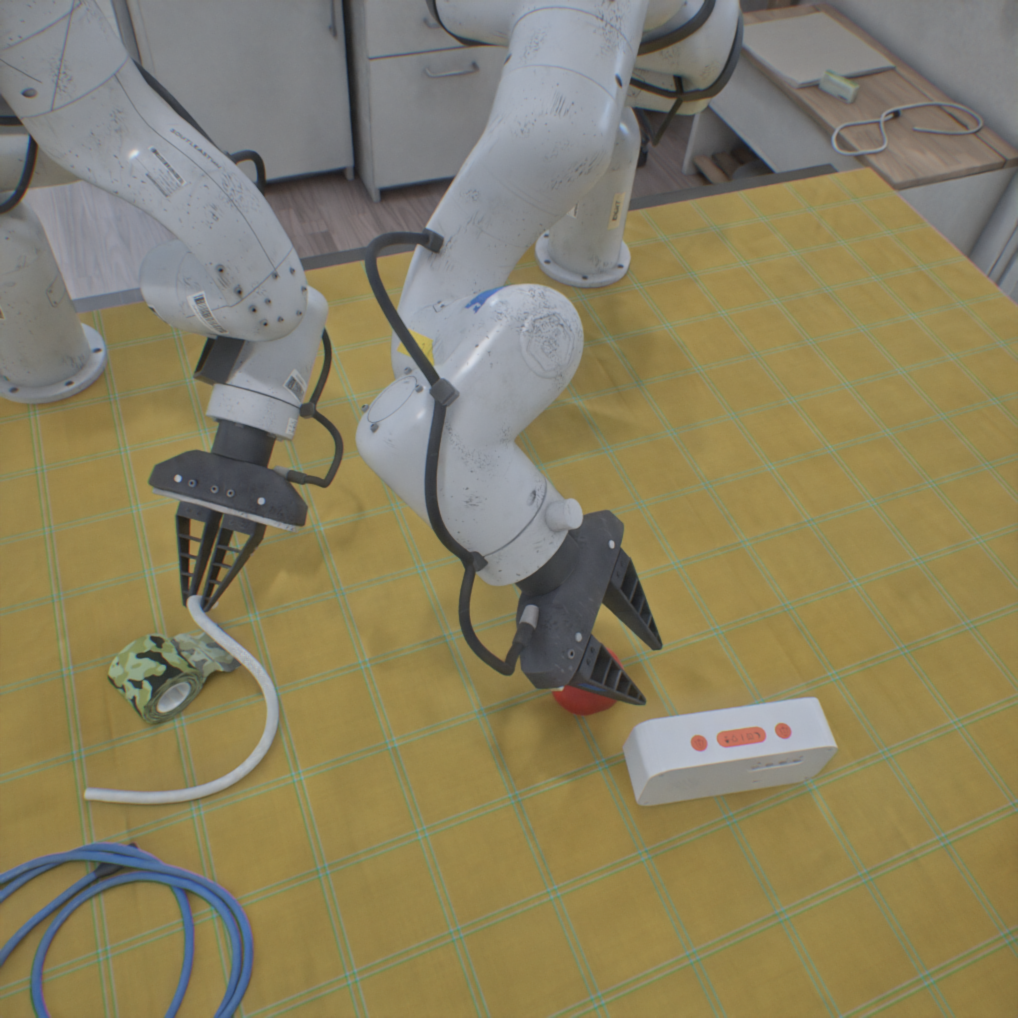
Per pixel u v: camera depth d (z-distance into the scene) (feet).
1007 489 3.332
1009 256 7.339
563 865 2.388
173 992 2.140
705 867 2.414
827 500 3.231
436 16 2.063
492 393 1.736
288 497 2.530
